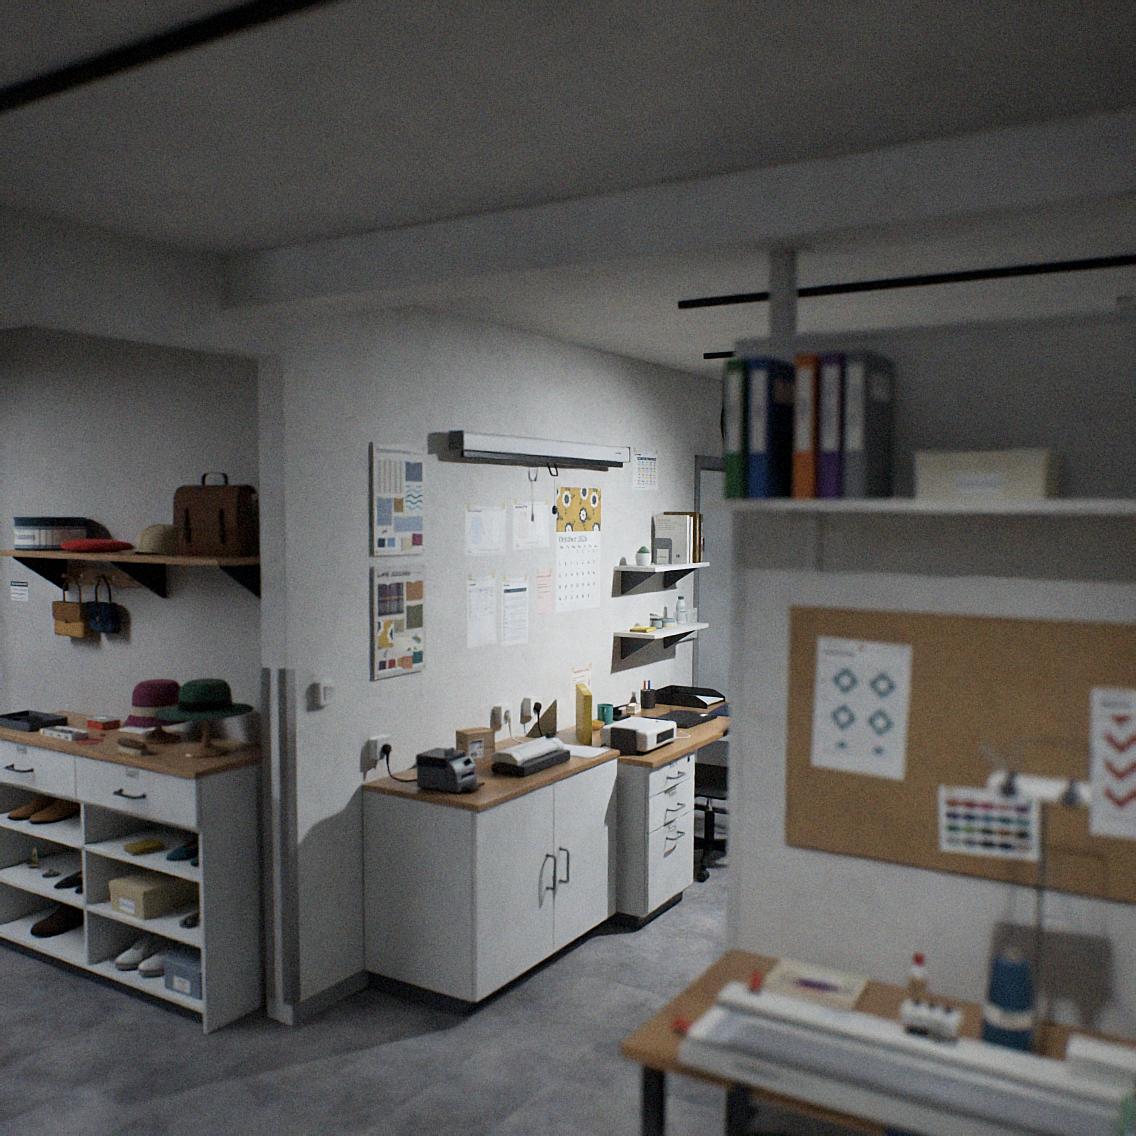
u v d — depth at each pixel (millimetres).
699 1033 2052
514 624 4831
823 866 2504
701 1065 2046
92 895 4038
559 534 5124
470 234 2864
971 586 2300
